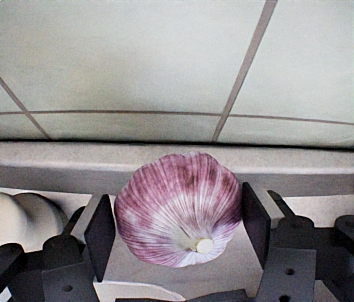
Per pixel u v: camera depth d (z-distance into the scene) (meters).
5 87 0.113
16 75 0.105
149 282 0.223
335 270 0.078
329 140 0.168
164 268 0.228
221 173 0.126
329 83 0.108
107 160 0.168
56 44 0.089
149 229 0.115
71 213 0.239
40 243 0.194
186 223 0.109
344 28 0.075
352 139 0.164
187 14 0.078
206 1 0.073
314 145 0.177
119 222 0.125
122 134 0.166
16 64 0.098
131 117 0.145
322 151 0.175
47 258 0.077
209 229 0.110
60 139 0.174
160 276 0.225
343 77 0.102
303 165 0.171
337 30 0.077
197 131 0.161
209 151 0.172
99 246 0.104
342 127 0.148
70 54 0.095
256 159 0.171
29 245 0.190
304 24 0.077
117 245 0.232
